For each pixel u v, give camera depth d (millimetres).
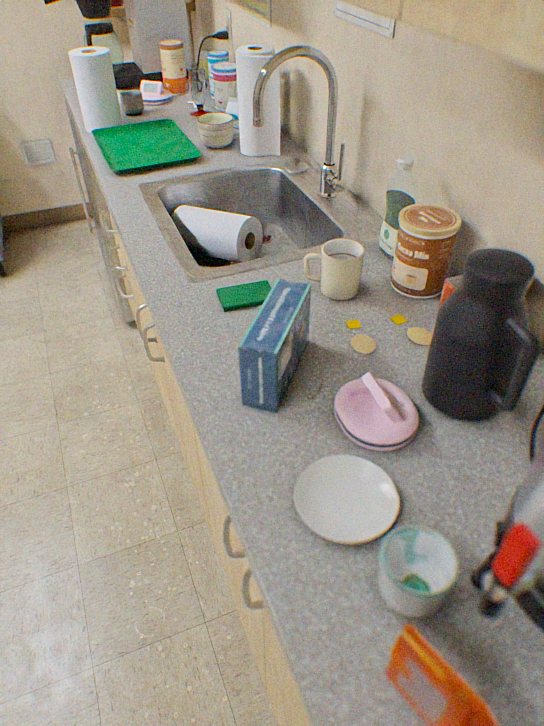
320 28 1443
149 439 2047
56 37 2749
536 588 527
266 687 1265
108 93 1788
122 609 1578
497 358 783
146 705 1397
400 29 1142
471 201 1072
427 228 1034
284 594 671
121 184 1553
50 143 3017
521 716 573
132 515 1807
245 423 878
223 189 1613
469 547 714
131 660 1477
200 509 1820
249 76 1543
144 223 1380
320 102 1544
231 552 930
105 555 1703
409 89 1163
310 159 1668
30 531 1769
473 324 772
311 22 1479
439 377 851
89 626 1544
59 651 1496
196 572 1658
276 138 1654
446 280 1039
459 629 638
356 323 1064
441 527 736
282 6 1614
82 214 3325
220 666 1462
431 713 552
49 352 2425
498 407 807
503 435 853
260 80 1230
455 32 554
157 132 1844
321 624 644
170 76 2112
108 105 1806
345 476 791
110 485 1896
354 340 1020
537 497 509
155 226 1368
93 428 2091
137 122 1931
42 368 2348
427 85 1107
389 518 730
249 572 805
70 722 1372
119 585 1631
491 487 782
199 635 1522
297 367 975
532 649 621
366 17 1234
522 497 549
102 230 2207
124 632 1531
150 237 1327
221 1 2072
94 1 2030
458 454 826
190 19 2491
